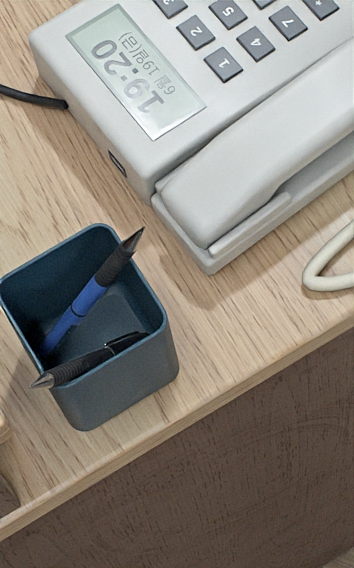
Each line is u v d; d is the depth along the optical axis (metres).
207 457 1.047
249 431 1.050
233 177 0.897
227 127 0.929
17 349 0.935
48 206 0.962
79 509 0.981
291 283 0.936
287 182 0.930
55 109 0.982
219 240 0.909
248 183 0.894
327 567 1.828
